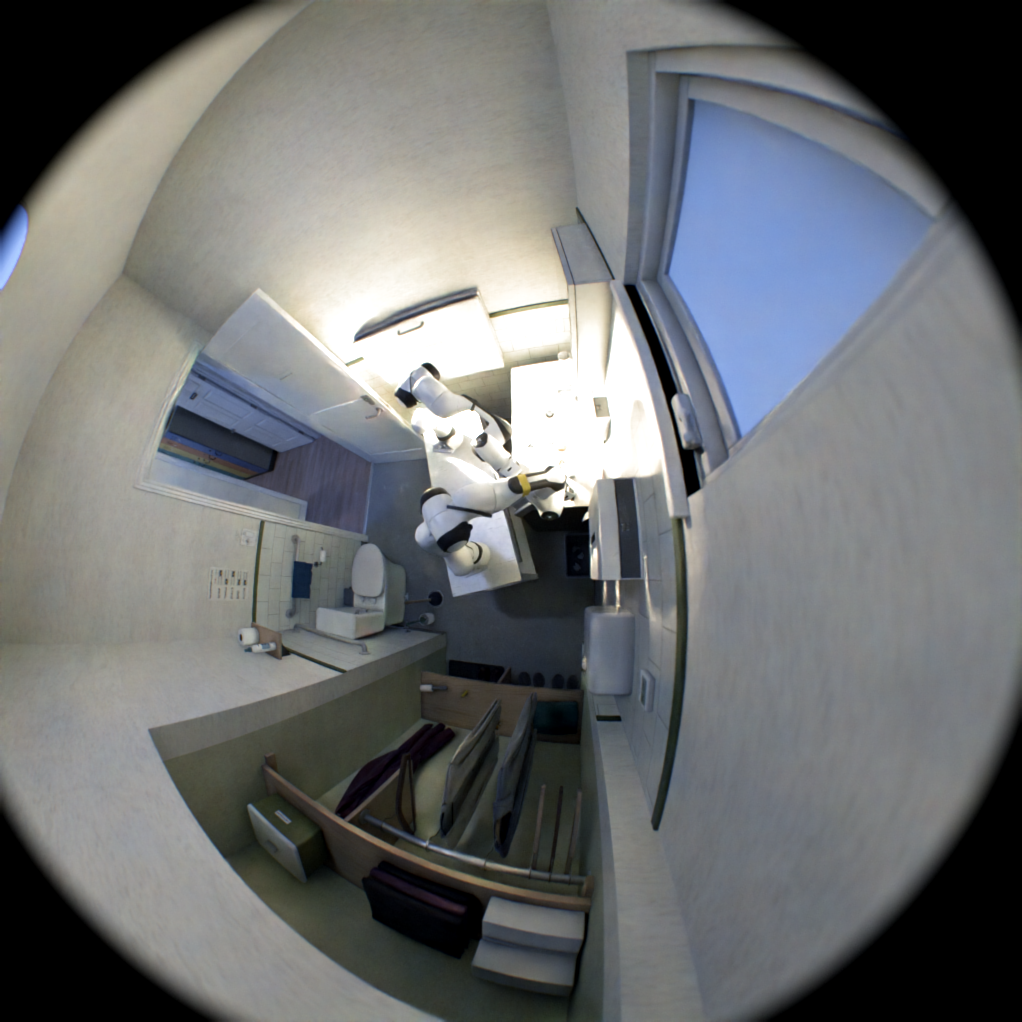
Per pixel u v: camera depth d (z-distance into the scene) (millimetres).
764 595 194
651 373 449
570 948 183
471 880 357
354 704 1156
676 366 413
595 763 668
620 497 702
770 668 168
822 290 103
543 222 769
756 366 245
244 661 980
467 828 760
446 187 623
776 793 104
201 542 1154
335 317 1223
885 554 67
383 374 1644
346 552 2428
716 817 166
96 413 509
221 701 598
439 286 1113
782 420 181
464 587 1434
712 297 291
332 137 347
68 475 411
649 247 374
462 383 1920
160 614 858
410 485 2701
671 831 248
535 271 1021
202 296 791
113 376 553
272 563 1655
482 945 217
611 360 797
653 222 317
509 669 1994
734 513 254
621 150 223
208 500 1200
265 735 671
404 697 1581
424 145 449
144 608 774
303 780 750
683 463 403
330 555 2229
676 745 333
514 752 766
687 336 396
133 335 591
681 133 130
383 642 1770
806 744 97
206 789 389
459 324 1268
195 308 838
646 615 606
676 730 340
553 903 286
